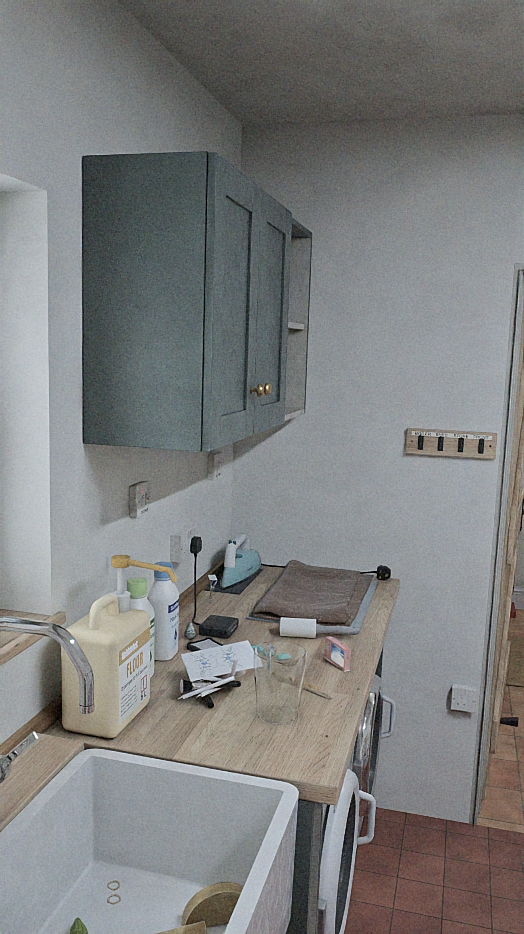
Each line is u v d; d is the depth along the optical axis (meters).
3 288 1.542
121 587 1.655
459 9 1.697
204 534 2.580
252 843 1.425
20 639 1.483
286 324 2.229
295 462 2.780
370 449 2.703
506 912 2.354
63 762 1.445
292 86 2.245
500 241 2.495
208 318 1.587
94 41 1.622
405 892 2.432
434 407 2.625
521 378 2.732
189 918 1.342
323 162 2.605
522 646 4.515
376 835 2.718
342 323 2.666
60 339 1.578
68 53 1.525
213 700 1.740
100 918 1.368
